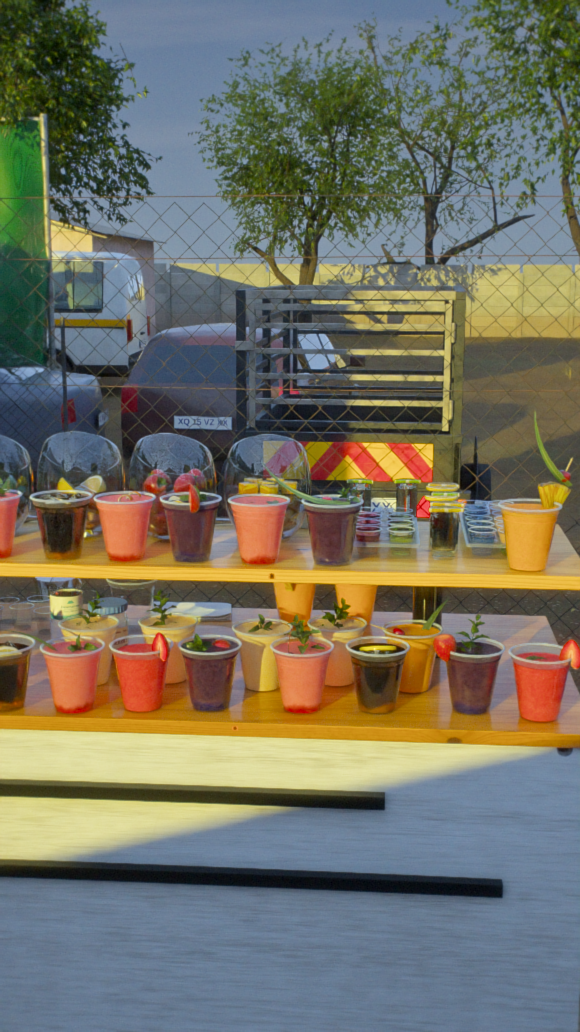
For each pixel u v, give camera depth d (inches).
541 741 68.99
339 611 75.66
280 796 70.31
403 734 69.54
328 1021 73.75
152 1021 74.66
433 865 71.26
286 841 71.68
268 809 71.37
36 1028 75.36
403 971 72.73
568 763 69.41
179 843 72.23
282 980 73.46
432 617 76.52
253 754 70.77
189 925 73.22
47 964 74.45
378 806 69.97
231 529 83.87
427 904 71.77
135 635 86.72
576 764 69.39
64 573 73.83
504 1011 72.73
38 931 74.06
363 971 72.93
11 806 72.59
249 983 73.66
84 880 73.17
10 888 73.64
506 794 70.06
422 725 69.93
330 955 72.89
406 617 91.48
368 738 69.75
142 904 73.19
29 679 77.43
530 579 71.70
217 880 71.65
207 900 72.81
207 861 72.32
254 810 71.45
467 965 72.33
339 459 241.95
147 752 71.26
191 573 73.22
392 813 70.83
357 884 71.01
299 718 70.91
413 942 72.31
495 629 88.57
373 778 70.50
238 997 73.90
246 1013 74.07
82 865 72.43
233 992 73.86
